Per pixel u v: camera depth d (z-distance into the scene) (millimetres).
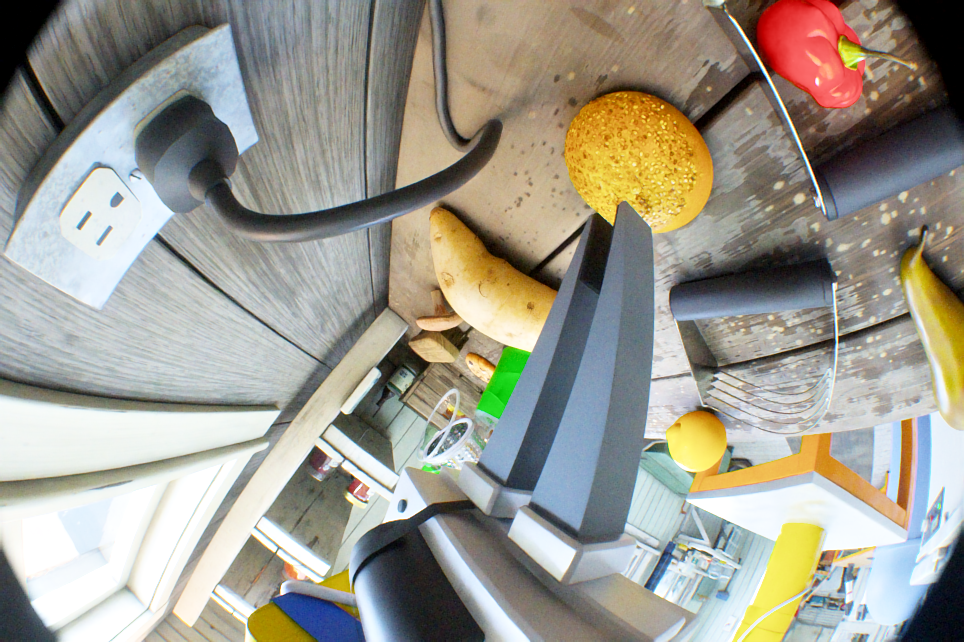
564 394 100
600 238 110
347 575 113
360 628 77
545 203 193
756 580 1323
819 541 158
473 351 530
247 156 130
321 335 480
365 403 1343
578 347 104
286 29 83
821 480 146
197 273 151
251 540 633
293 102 130
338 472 1215
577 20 86
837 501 126
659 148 93
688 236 142
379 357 611
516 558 70
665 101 96
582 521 59
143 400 137
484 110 158
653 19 67
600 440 67
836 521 138
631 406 75
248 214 59
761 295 109
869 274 61
